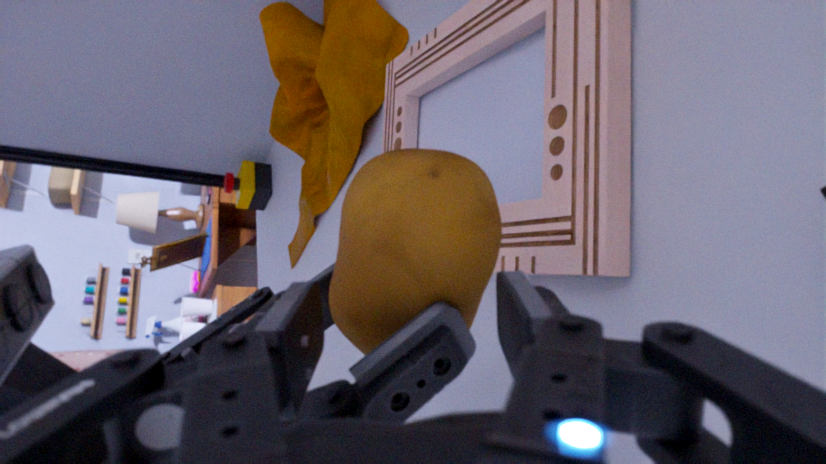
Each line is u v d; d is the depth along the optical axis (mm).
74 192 2061
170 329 2198
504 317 127
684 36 218
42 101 728
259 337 95
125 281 2157
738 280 190
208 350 91
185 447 54
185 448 54
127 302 2125
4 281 133
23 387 125
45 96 720
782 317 176
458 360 144
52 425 68
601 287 246
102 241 2214
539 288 130
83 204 2243
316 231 649
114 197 2329
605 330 242
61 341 1966
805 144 174
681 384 84
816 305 167
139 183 2422
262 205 917
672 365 81
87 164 851
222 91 776
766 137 185
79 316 2037
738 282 190
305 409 133
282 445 54
